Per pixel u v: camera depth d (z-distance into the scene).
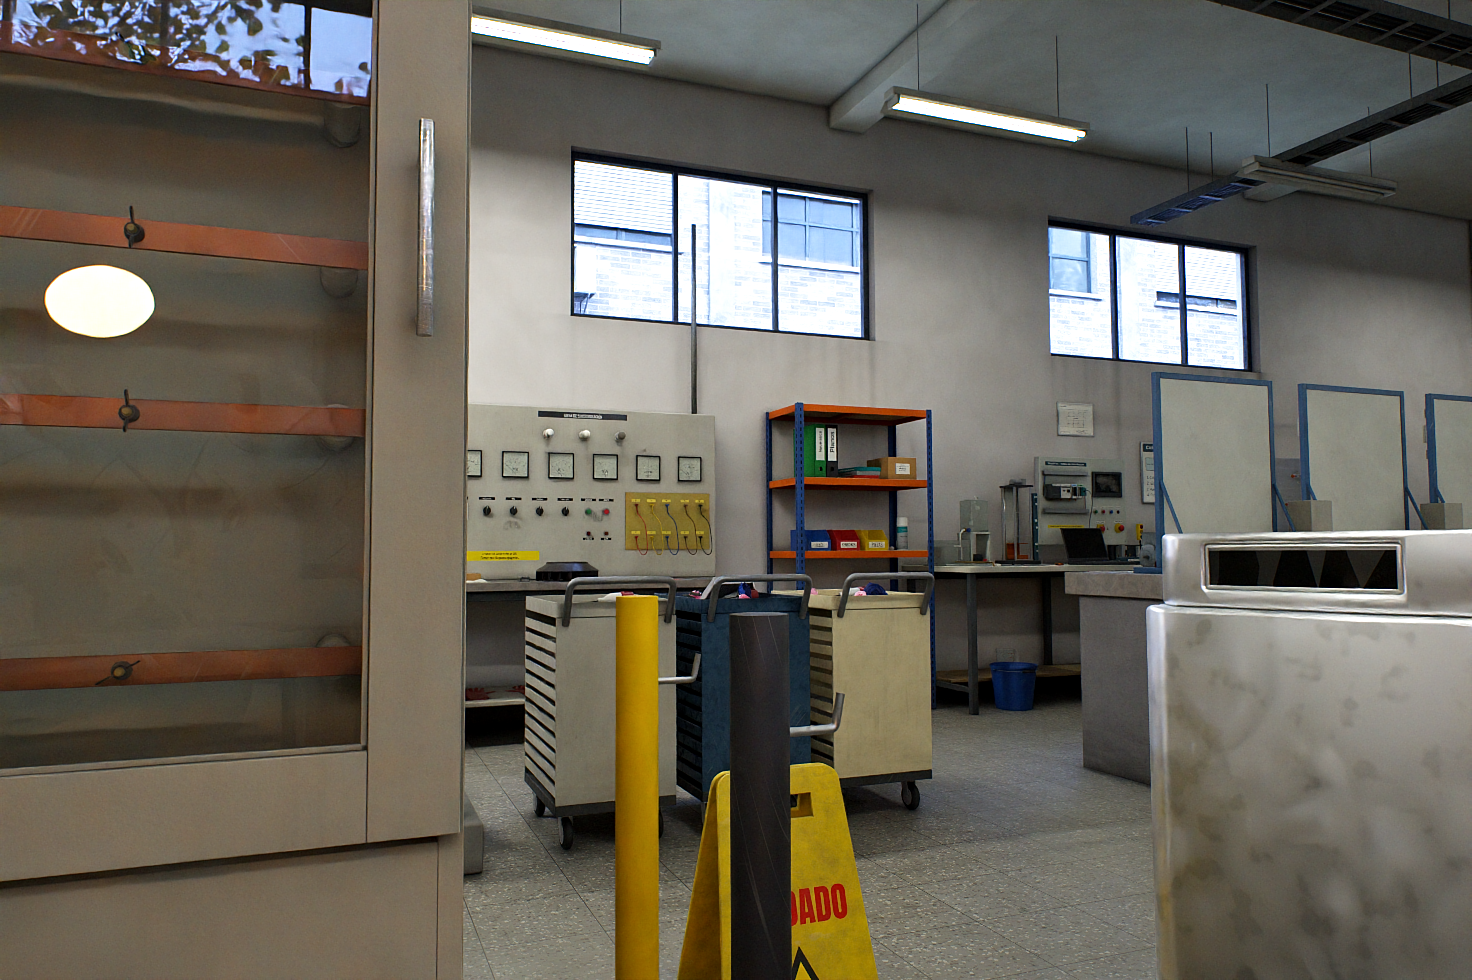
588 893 2.786
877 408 5.932
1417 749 1.033
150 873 0.731
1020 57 5.799
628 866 1.130
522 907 2.679
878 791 3.945
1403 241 8.410
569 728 3.155
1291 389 7.833
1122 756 4.158
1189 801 1.210
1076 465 6.665
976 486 6.699
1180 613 1.226
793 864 1.519
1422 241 8.499
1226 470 4.175
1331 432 4.417
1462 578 1.036
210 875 0.745
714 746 3.330
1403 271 8.390
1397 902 1.040
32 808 0.690
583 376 5.745
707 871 1.567
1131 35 5.556
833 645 3.512
